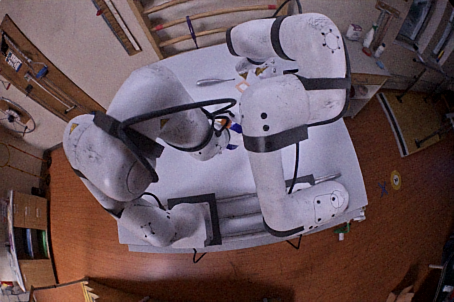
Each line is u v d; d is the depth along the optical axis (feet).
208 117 1.012
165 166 2.125
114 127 0.422
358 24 2.621
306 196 0.860
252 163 0.777
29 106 3.363
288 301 3.450
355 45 2.881
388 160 4.145
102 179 0.436
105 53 3.130
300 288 3.538
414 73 3.601
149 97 0.483
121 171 0.450
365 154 4.416
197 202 1.835
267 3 2.599
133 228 0.925
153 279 4.212
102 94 4.484
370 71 2.574
